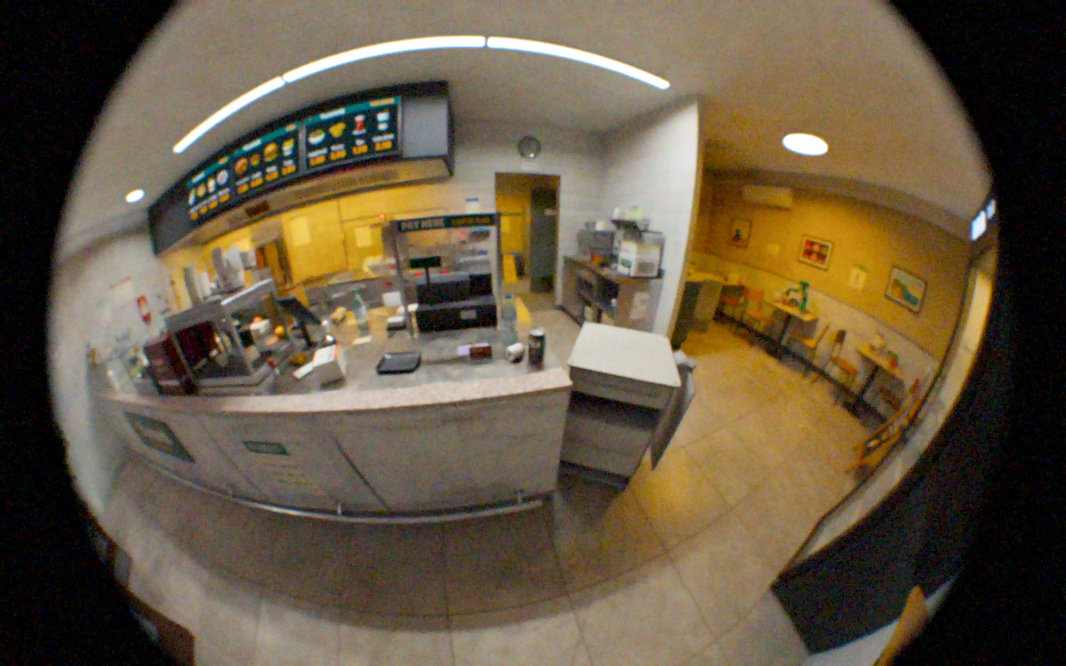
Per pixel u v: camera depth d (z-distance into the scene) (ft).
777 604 1.252
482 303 3.734
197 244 4.809
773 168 6.875
